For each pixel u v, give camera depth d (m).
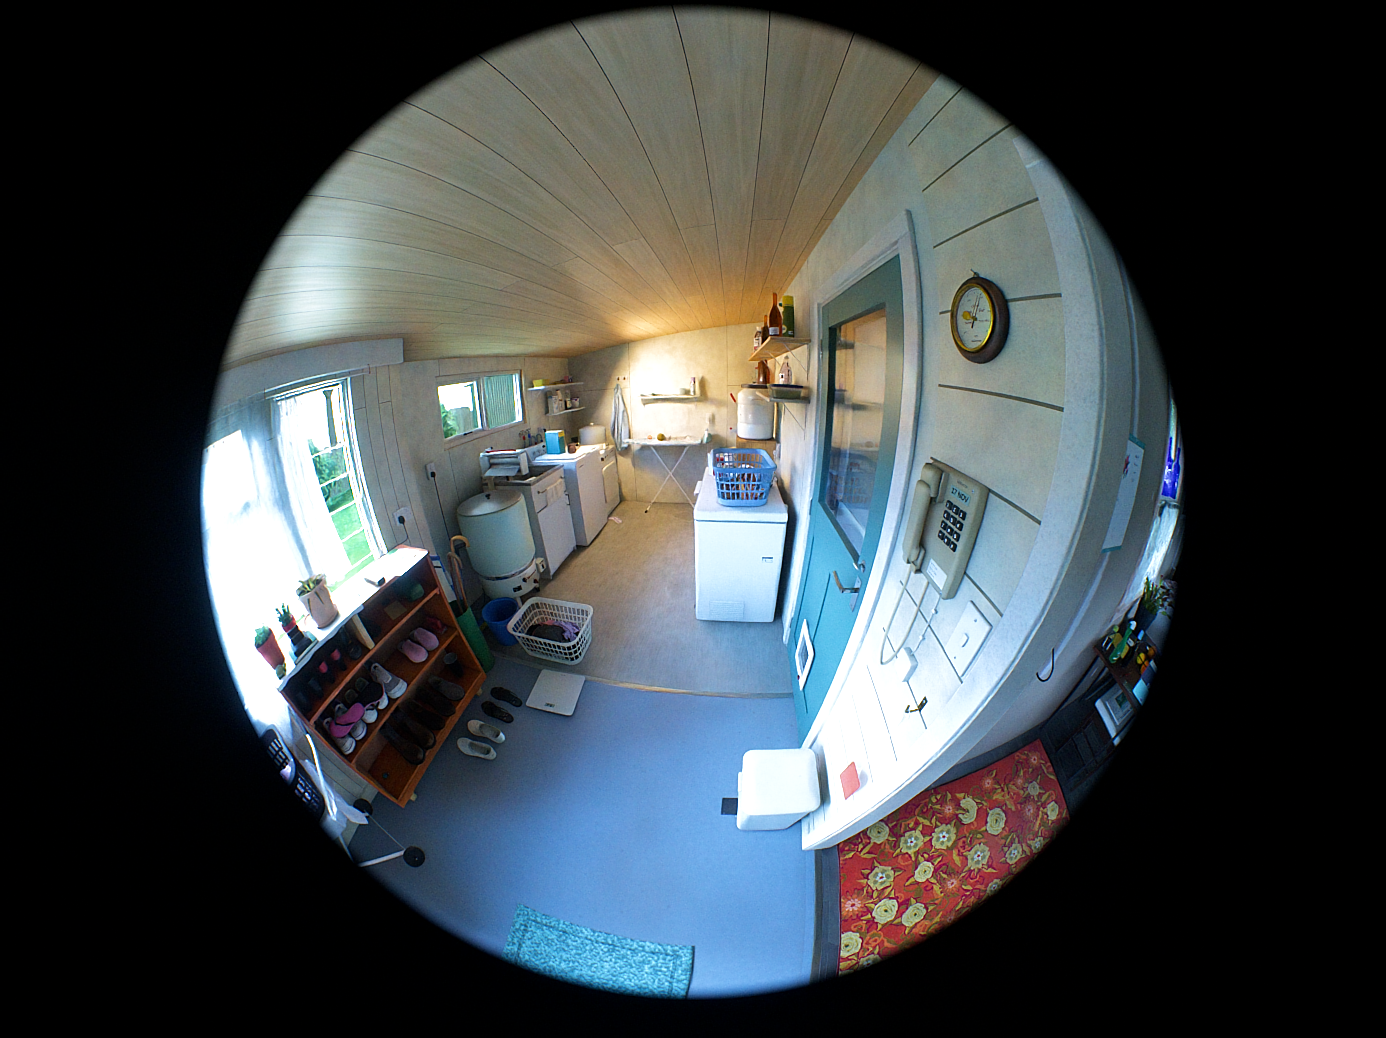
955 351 0.409
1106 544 0.388
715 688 1.660
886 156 0.365
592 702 1.537
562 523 2.859
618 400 3.837
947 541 0.433
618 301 1.820
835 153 0.435
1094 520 0.159
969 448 0.408
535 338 2.223
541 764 1.117
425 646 1.132
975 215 0.223
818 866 0.628
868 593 0.792
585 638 1.873
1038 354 0.213
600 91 0.213
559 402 3.487
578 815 0.895
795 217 0.868
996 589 0.323
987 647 0.305
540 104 0.202
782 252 1.251
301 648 0.403
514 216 0.586
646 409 3.913
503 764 1.060
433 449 1.821
